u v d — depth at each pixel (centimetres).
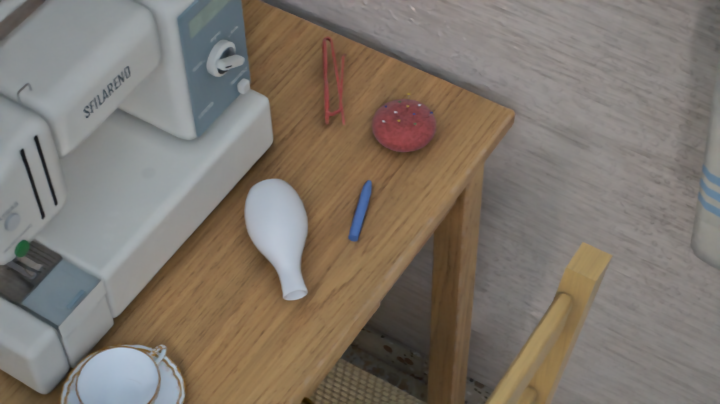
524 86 155.6
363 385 163.8
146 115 140.0
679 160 149.7
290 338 135.6
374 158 150.2
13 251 119.4
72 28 123.1
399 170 149.1
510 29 150.2
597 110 151.5
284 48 161.2
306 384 132.6
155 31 126.3
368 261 141.4
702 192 125.7
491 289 189.3
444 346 187.6
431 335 187.5
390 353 217.0
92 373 129.7
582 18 142.8
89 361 129.0
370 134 152.4
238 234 143.9
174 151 140.0
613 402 192.2
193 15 127.7
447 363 190.5
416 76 158.0
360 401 162.4
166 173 138.2
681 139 147.2
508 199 172.5
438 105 155.1
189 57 130.5
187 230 141.1
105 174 138.2
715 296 162.7
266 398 131.3
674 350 175.2
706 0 131.5
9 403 131.2
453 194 147.4
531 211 171.6
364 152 150.8
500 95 159.1
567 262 174.9
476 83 160.0
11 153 114.0
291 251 137.7
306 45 161.5
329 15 166.5
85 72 120.2
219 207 146.2
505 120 153.6
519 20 148.4
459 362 191.3
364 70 158.7
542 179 165.8
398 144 148.7
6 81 119.3
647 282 168.4
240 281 140.0
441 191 147.1
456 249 169.0
